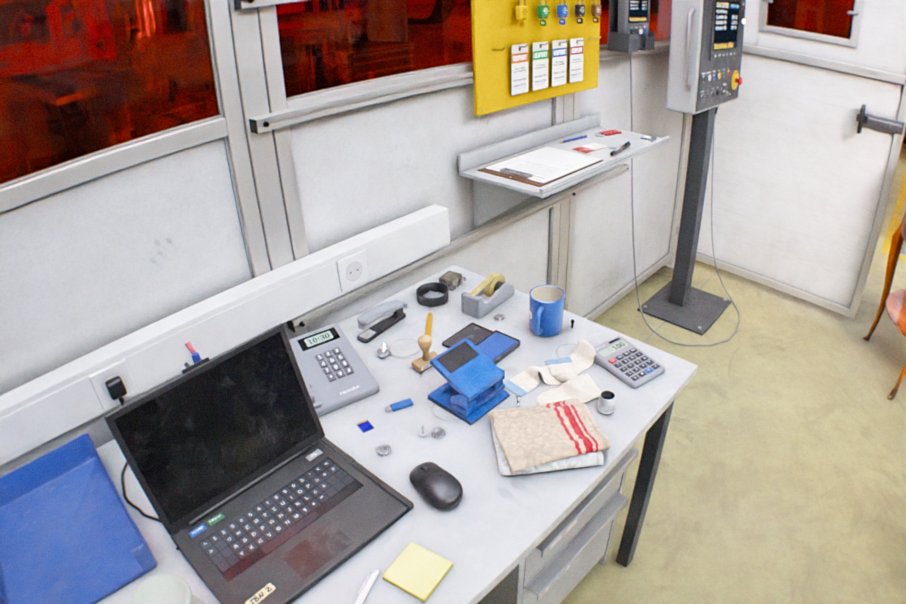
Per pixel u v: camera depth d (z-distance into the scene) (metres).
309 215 1.347
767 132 2.561
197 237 1.147
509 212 1.923
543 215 2.078
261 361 0.930
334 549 0.816
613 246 2.579
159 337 1.072
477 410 1.103
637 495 1.411
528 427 1.024
